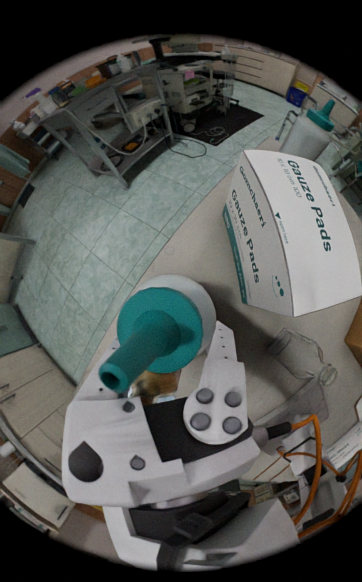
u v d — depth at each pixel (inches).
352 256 2.53
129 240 38.20
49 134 22.64
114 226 38.39
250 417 7.81
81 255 40.25
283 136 27.90
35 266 43.43
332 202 2.48
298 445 4.44
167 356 2.36
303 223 2.71
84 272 40.48
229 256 7.30
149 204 36.84
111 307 40.17
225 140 31.94
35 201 42.18
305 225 2.70
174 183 35.56
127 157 29.71
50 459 14.12
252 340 7.47
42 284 43.33
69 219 40.09
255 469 8.20
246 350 7.55
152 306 2.32
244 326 7.47
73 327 42.47
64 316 42.67
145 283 3.31
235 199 4.75
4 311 36.47
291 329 7.16
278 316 7.22
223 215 6.97
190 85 12.37
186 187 35.33
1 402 14.51
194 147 33.56
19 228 44.45
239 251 6.11
